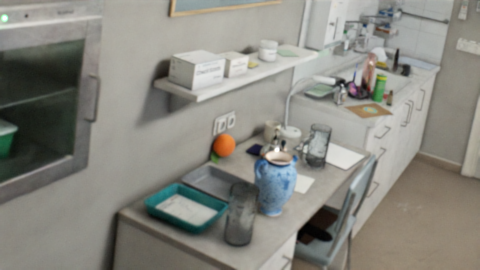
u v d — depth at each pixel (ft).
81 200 5.482
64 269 5.450
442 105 14.647
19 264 4.889
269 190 6.327
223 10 7.233
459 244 10.964
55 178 4.870
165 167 6.753
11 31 4.139
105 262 6.038
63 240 5.355
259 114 8.918
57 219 5.223
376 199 11.106
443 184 13.687
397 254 10.224
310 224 7.951
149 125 6.278
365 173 7.750
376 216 11.510
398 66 13.649
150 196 6.444
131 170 6.139
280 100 9.577
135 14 5.662
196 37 6.788
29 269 5.013
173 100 6.523
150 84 6.138
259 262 5.600
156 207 5.991
